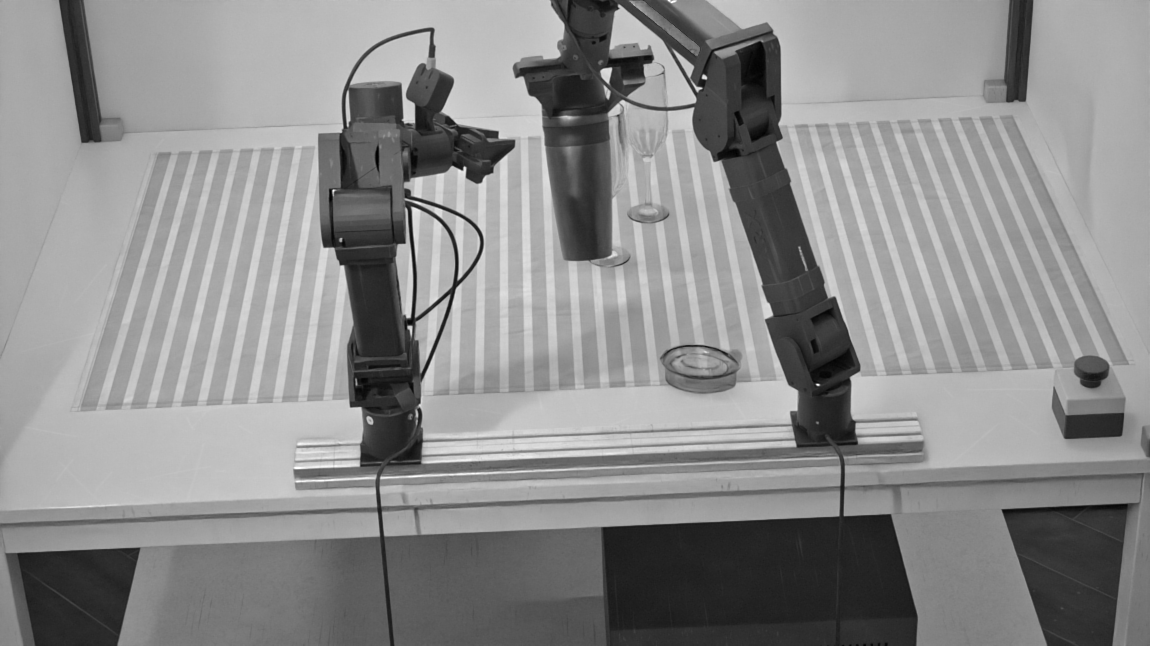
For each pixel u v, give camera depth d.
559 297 2.896
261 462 2.588
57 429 2.665
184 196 3.188
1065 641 3.712
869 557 3.177
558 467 2.535
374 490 2.530
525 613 3.443
